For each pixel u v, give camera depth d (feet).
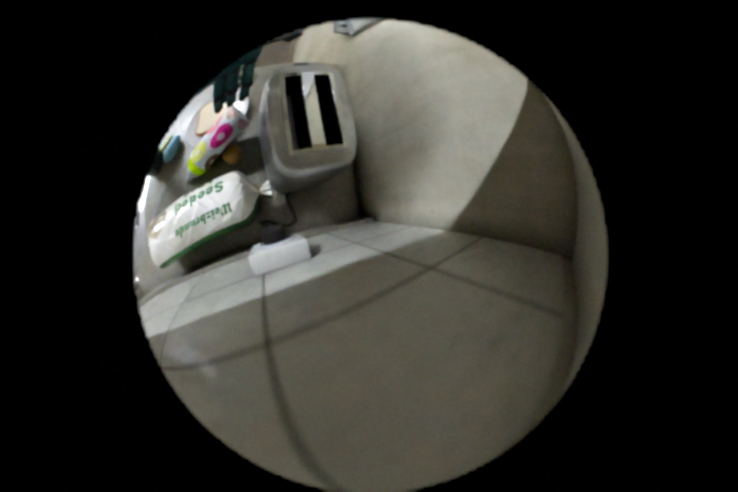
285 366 0.238
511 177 0.565
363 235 1.057
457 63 0.405
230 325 0.340
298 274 0.617
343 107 0.763
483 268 0.462
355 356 0.258
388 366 0.231
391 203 1.359
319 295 0.460
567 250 0.398
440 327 0.290
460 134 0.687
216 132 0.579
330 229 1.333
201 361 0.200
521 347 0.186
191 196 0.590
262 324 0.349
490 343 0.222
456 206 0.891
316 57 1.385
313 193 1.399
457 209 0.892
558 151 0.281
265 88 0.499
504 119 0.447
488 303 0.316
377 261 0.637
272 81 0.477
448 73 0.503
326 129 0.922
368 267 0.597
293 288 0.515
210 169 0.831
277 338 0.305
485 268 0.459
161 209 0.575
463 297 0.358
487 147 0.602
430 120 0.787
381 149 1.229
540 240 0.527
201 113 0.473
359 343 0.285
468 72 0.408
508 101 0.362
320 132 0.746
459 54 0.332
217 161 0.849
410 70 0.663
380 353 0.258
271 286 0.545
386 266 0.584
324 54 1.206
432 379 0.194
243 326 0.339
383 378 0.211
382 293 0.433
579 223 0.260
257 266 0.631
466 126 0.635
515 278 0.372
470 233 0.868
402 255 0.659
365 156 1.427
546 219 0.474
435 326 0.295
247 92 0.392
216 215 0.712
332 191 1.490
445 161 0.838
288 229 1.353
